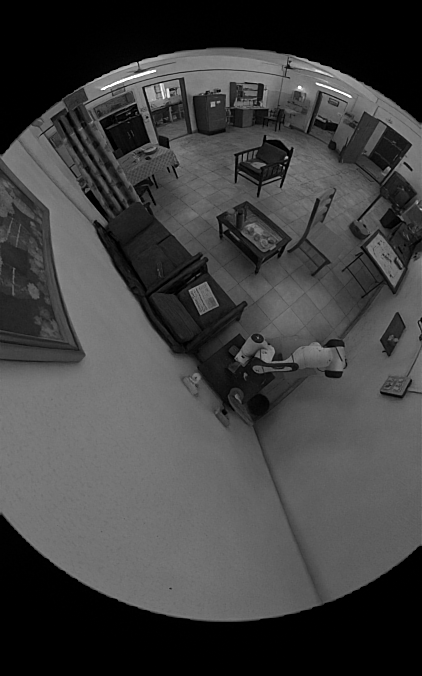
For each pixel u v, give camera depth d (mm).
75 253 601
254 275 2093
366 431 640
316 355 770
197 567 105
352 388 1049
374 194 2383
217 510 308
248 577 105
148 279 1542
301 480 681
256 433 1554
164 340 1207
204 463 473
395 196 2166
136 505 175
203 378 1459
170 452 388
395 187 1946
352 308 2046
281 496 654
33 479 63
